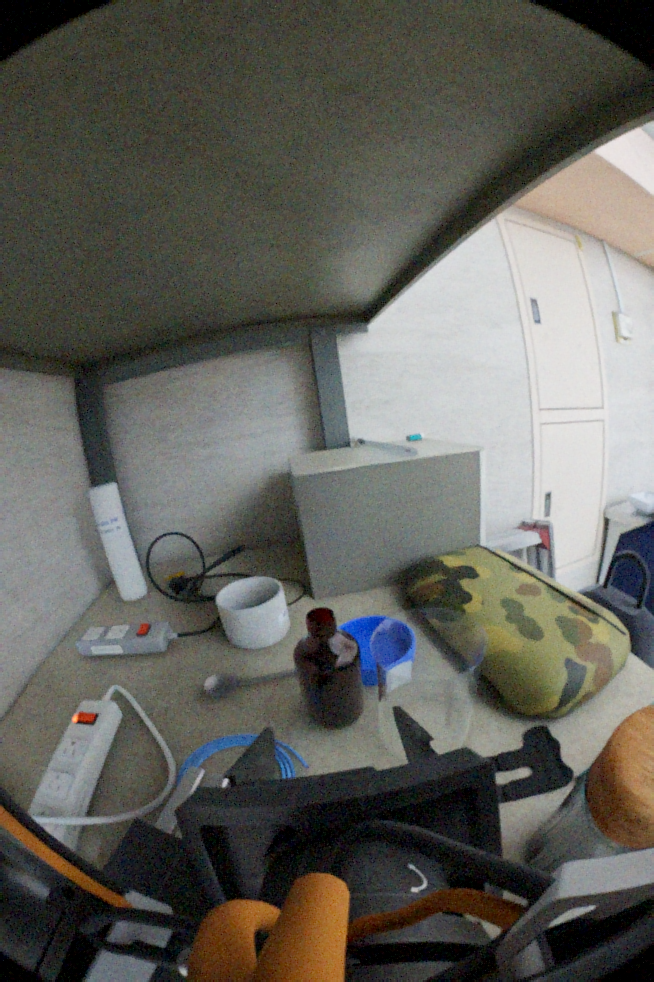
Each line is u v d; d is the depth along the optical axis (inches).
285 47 2.03
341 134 5.83
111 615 22.22
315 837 2.60
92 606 23.74
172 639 18.23
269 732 6.29
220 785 7.92
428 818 2.99
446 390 32.91
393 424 33.13
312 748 10.90
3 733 9.41
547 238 28.79
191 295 17.70
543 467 36.83
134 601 24.31
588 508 39.82
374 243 14.22
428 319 30.68
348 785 3.18
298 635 18.55
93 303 14.17
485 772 2.81
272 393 30.80
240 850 2.84
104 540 22.88
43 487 20.34
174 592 24.58
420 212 10.90
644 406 37.50
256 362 29.81
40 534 19.31
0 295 8.57
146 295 15.73
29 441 18.79
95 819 5.92
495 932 2.46
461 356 32.13
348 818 2.70
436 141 5.88
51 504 21.20
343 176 8.25
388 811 3.06
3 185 3.06
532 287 30.62
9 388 16.12
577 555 41.68
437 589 17.36
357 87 3.66
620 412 36.94
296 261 15.75
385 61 2.54
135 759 10.06
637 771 2.68
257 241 12.75
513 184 7.05
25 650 14.83
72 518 24.03
